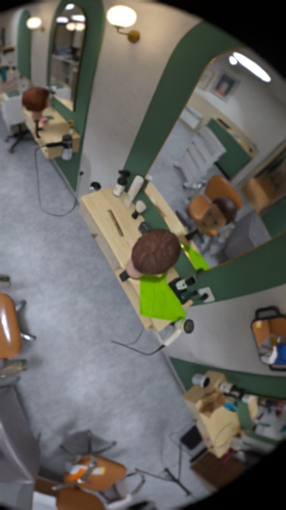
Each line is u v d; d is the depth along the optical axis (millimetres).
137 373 1496
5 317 1077
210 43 180
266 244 433
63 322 1558
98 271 1773
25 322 1495
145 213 1035
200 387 856
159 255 539
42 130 1229
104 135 1027
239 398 619
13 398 924
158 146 699
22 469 498
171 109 520
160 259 541
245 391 639
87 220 1119
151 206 957
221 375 821
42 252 1738
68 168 1791
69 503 402
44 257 1725
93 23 393
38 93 851
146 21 252
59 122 1302
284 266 378
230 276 641
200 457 1027
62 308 1598
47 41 783
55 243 1792
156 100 548
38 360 1400
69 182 1952
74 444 1129
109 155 1099
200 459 992
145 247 548
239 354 695
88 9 302
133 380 1466
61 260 1745
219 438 629
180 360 1328
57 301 1611
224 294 703
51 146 1132
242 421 647
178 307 888
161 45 327
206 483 588
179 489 821
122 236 1002
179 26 195
